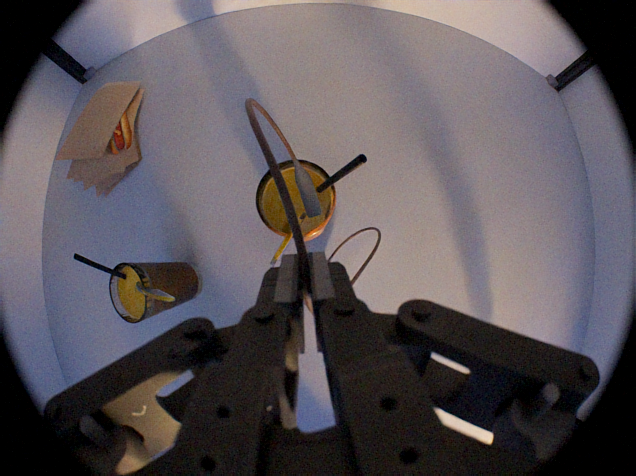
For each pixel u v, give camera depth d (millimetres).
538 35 216
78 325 311
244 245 324
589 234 319
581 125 302
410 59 350
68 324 310
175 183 332
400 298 317
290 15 363
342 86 343
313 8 366
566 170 334
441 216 325
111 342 310
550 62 281
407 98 342
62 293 316
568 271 313
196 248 324
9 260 172
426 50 354
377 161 332
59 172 343
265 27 360
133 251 324
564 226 322
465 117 340
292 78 345
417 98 342
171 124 341
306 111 339
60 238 327
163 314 316
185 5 298
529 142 338
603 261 270
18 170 191
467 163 332
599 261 290
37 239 307
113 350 308
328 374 56
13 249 194
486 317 312
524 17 190
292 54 351
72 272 321
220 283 320
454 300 315
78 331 309
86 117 243
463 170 331
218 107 342
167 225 327
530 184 330
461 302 315
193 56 356
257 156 334
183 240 325
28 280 251
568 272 313
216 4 329
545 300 310
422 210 326
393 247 322
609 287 225
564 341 298
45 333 279
